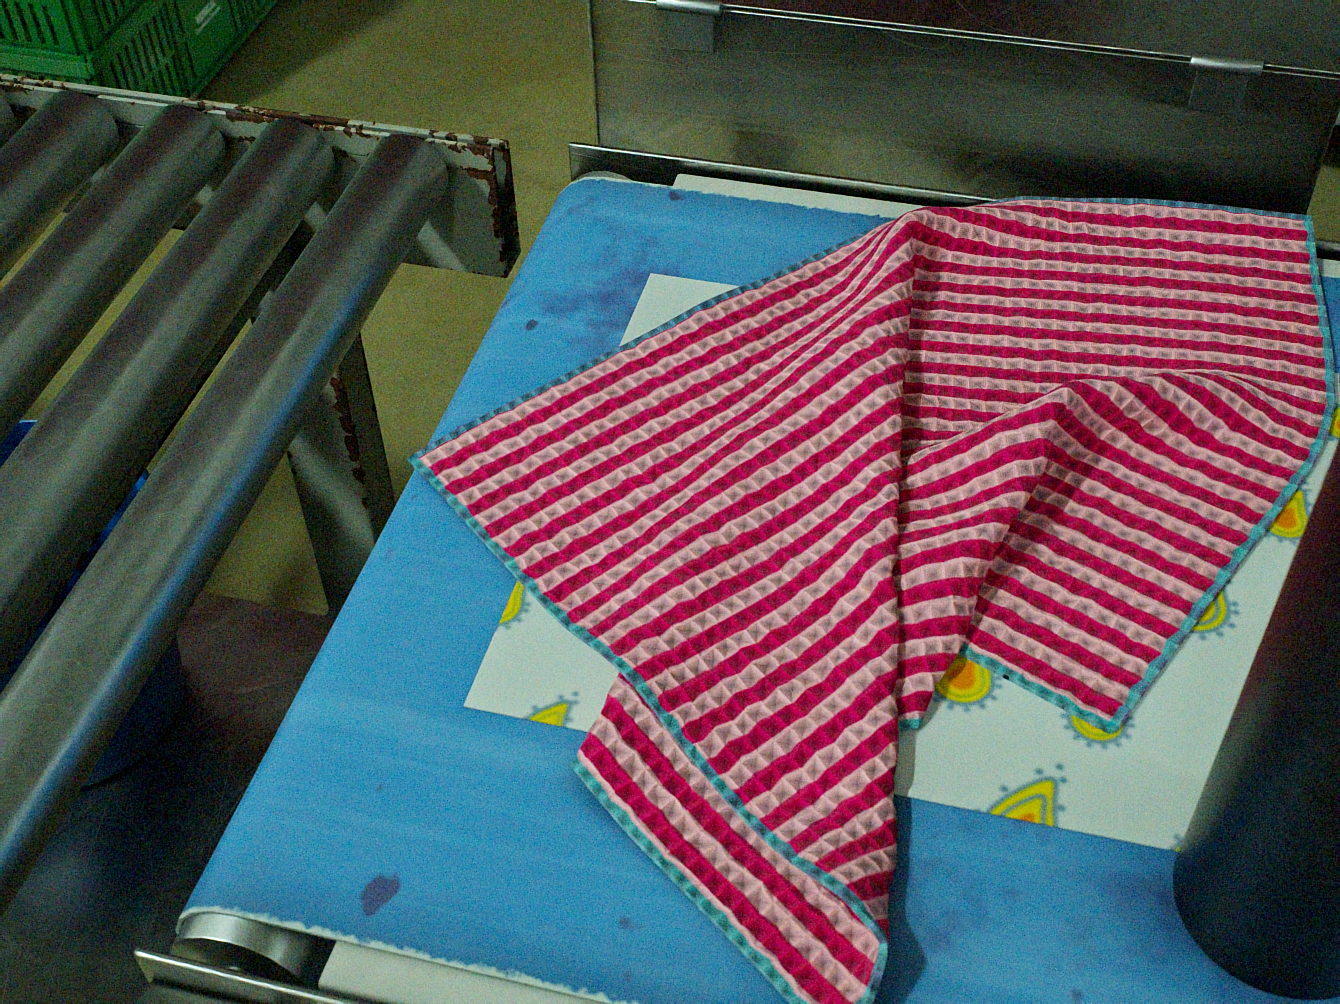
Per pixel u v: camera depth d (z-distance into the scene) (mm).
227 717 1238
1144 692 663
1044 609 693
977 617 690
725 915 595
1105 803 627
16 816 652
